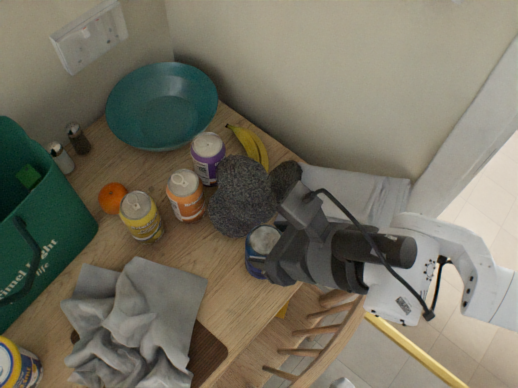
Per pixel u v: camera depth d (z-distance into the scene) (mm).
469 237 422
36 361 633
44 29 667
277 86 803
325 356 590
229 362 674
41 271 676
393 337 1401
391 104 625
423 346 1389
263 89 843
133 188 825
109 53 831
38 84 732
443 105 553
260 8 674
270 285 739
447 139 574
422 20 482
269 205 729
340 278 488
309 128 828
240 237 770
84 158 857
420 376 1339
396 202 676
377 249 410
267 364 937
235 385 912
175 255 761
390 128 664
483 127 511
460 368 1350
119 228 783
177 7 841
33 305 705
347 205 689
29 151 701
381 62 580
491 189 1705
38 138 816
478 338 1401
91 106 888
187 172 716
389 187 692
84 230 727
